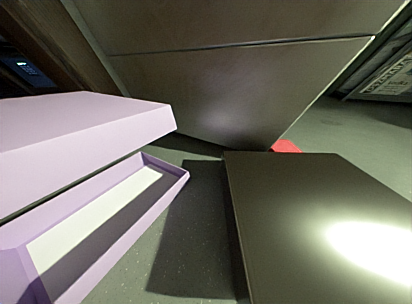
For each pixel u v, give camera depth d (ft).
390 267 0.358
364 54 3.343
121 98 0.407
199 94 0.788
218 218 0.735
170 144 1.463
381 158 1.248
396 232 0.436
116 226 0.688
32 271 0.534
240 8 0.411
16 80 3.664
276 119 0.672
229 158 0.798
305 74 0.466
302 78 0.480
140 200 0.826
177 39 0.585
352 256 0.379
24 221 0.580
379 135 1.693
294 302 0.303
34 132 0.185
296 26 0.386
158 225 0.700
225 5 0.422
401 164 1.169
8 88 5.637
